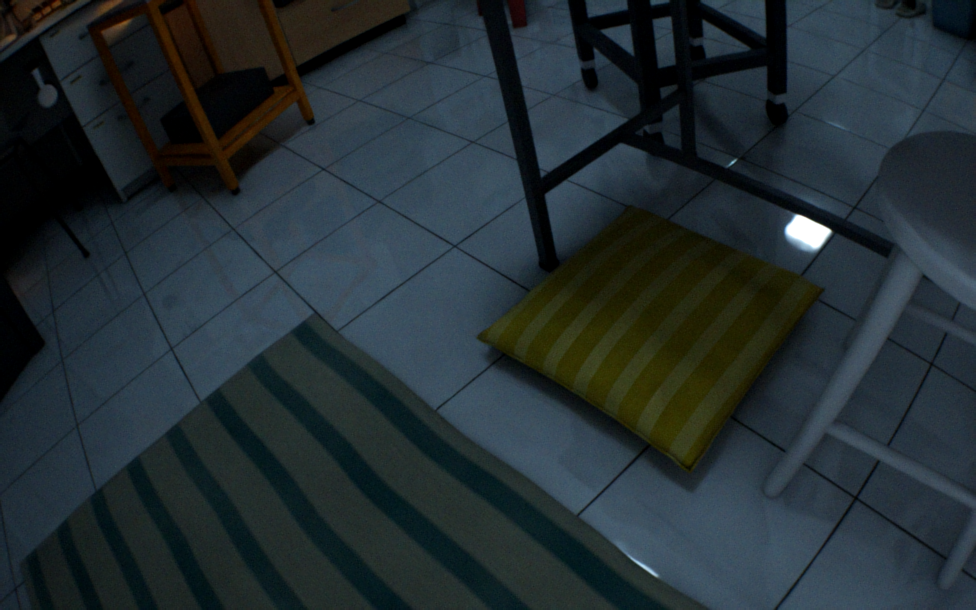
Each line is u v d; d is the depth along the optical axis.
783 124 1.388
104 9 1.533
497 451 0.937
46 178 2.082
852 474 0.762
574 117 1.583
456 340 1.116
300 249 1.428
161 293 1.454
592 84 1.655
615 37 1.933
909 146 0.533
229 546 0.899
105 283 1.575
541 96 1.707
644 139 1.113
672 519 0.796
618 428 0.918
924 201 0.474
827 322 0.956
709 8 1.489
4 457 1.165
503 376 1.036
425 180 1.512
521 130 0.978
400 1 2.381
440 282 1.234
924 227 0.451
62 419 1.209
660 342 0.895
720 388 0.836
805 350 0.929
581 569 0.770
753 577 0.706
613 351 0.910
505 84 0.923
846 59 1.594
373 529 0.879
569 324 0.968
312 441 1.018
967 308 0.888
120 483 1.030
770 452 0.825
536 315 1.004
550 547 0.802
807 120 1.384
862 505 0.725
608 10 2.143
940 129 1.266
